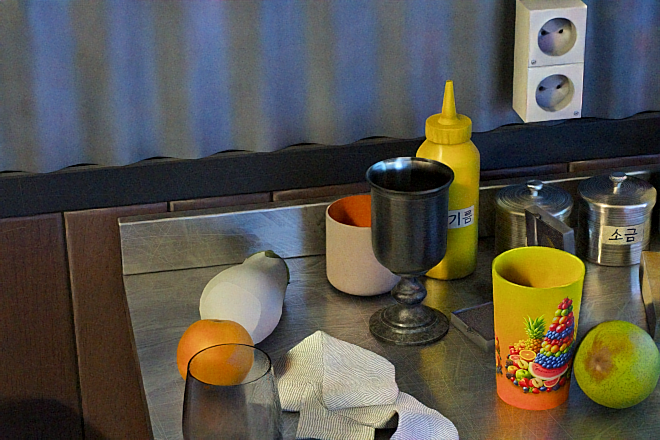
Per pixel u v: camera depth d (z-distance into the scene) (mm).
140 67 1633
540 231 1587
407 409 1442
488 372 1507
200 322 1467
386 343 1558
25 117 1622
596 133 1753
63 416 1769
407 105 1696
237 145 1691
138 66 1631
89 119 1645
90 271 1702
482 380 1494
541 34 1661
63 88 1626
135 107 1645
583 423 1427
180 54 1624
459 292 1647
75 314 1721
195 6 1607
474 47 1685
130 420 1788
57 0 1587
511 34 1701
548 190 1685
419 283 1564
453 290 1651
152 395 1480
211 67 1645
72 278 1702
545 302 1393
